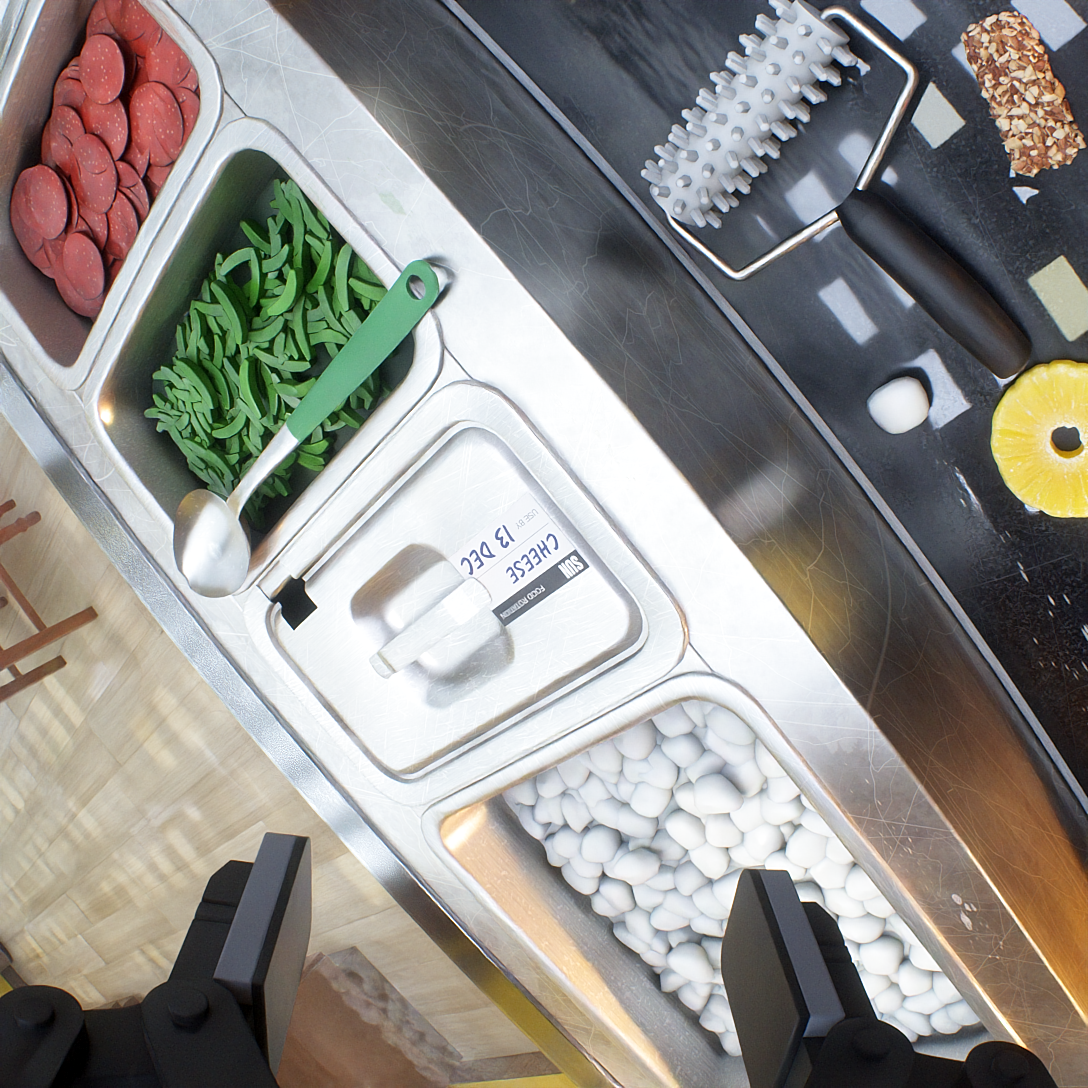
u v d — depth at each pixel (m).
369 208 0.413
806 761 0.433
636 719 0.469
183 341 0.549
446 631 0.492
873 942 0.520
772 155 0.417
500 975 0.637
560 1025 0.639
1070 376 0.407
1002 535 0.469
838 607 0.429
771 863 0.526
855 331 0.463
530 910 0.612
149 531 0.607
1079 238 0.385
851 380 0.475
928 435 0.467
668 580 0.426
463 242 0.398
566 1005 0.623
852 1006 0.127
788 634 0.408
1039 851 0.452
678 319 0.460
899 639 0.451
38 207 0.559
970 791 0.432
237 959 0.120
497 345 0.414
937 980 0.510
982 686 0.487
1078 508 0.433
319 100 0.398
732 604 0.415
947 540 0.487
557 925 0.618
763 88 0.393
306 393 0.513
